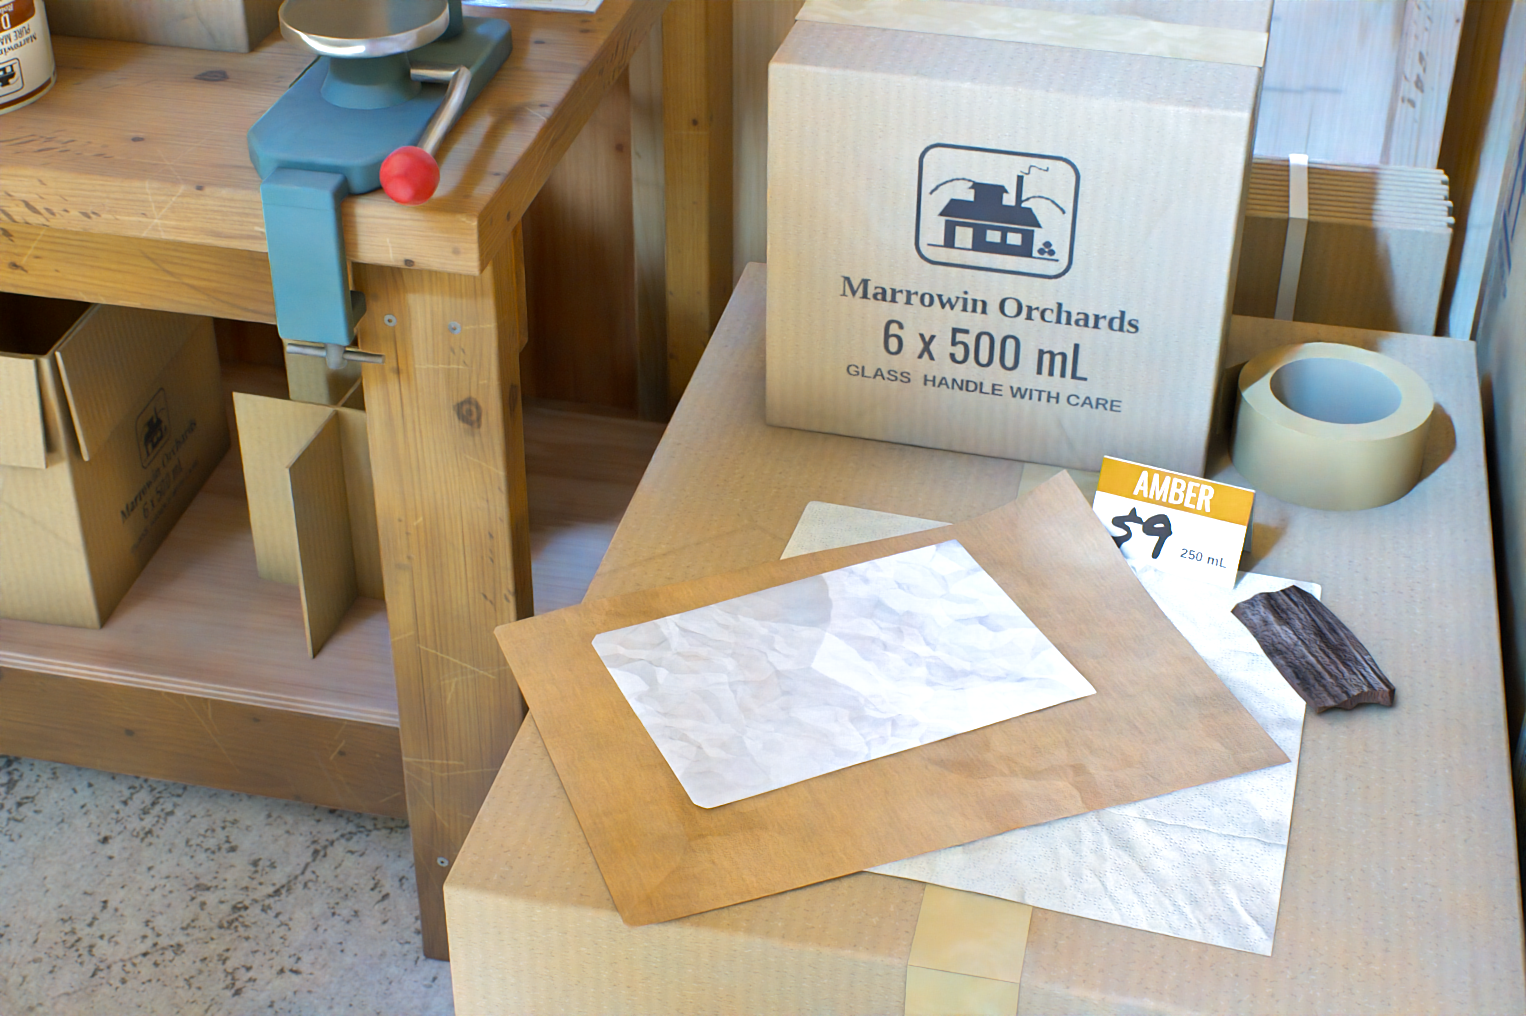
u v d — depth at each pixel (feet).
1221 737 3.726
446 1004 5.233
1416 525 4.255
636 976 3.456
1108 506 4.145
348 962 5.345
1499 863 3.486
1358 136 6.161
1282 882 3.451
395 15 4.295
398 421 4.510
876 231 4.247
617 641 3.936
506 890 3.438
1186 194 4.042
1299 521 4.266
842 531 4.235
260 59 4.702
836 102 4.127
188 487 6.055
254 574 5.813
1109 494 4.142
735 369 4.739
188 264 4.579
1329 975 3.289
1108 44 4.187
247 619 5.653
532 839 3.533
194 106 4.503
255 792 5.605
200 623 5.639
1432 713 3.790
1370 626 3.992
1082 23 4.272
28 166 4.274
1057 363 4.296
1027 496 4.254
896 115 4.109
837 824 3.551
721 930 3.368
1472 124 6.070
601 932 3.422
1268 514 4.286
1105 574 4.093
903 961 3.315
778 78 4.132
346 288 4.207
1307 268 5.019
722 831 3.539
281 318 4.257
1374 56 6.032
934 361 4.365
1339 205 5.013
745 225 6.747
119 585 5.693
